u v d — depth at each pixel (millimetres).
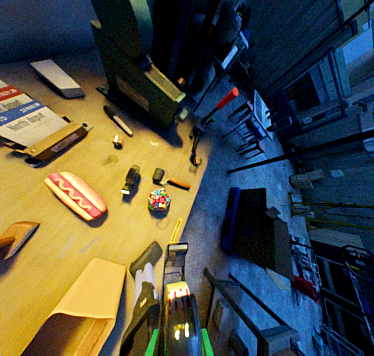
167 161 397
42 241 193
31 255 183
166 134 411
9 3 196
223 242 1335
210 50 881
